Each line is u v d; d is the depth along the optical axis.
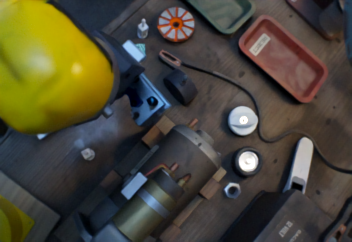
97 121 0.696
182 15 0.736
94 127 0.693
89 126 0.692
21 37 0.195
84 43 0.225
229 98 0.743
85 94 0.217
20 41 0.194
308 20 0.793
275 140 0.733
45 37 0.198
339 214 0.550
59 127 0.227
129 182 0.489
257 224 0.586
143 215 0.481
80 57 0.209
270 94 0.758
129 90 0.431
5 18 0.200
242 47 0.730
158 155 0.575
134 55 0.384
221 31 0.729
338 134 0.766
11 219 0.576
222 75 0.737
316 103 0.771
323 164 0.749
